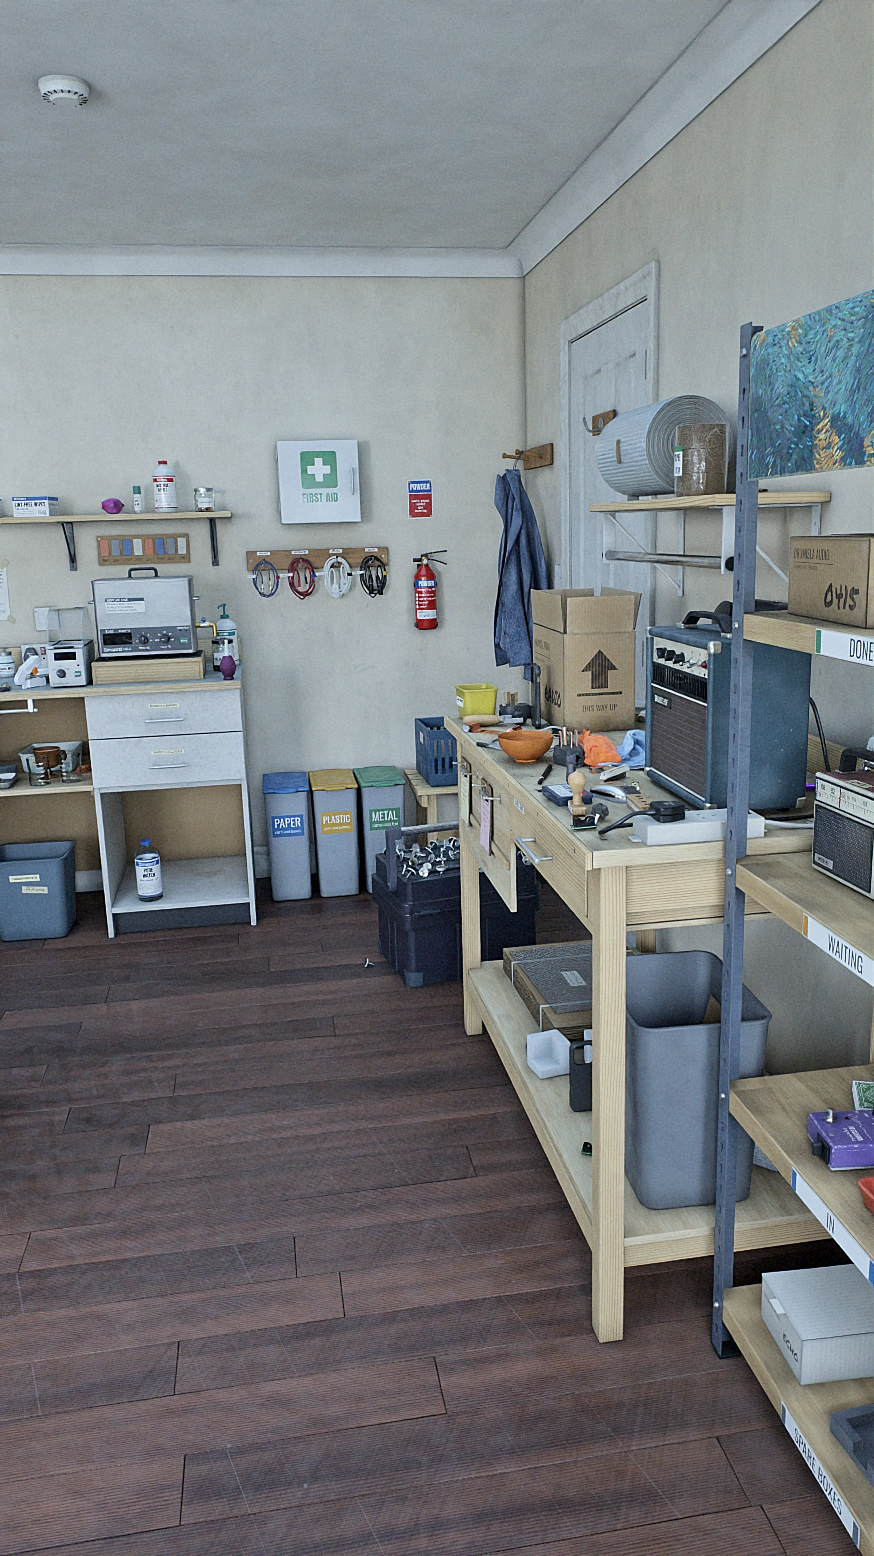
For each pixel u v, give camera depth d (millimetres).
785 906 1536
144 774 3811
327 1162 2499
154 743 3794
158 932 3969
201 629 4324
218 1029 3182
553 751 2458
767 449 1490
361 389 4234
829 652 1370
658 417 2411
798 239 2169
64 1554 1557
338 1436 1745
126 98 2601
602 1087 1818
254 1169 2480
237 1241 2231
